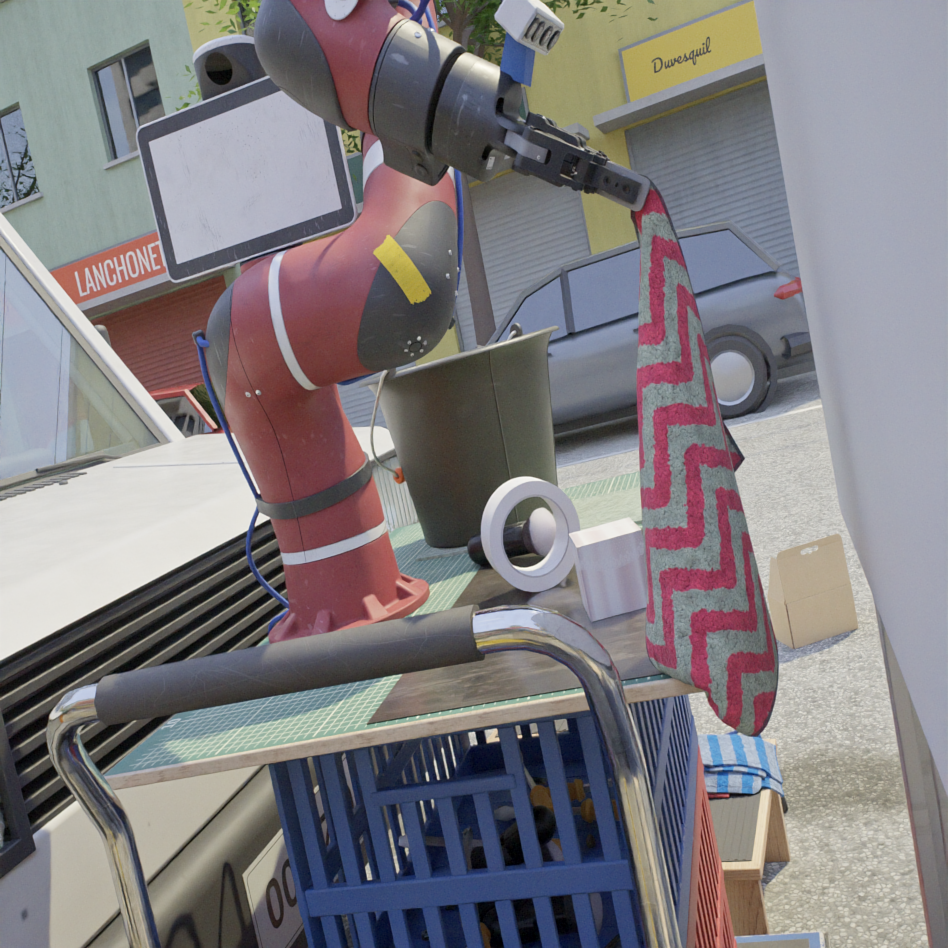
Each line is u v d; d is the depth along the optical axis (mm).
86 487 1764
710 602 682
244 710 938
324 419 1104
